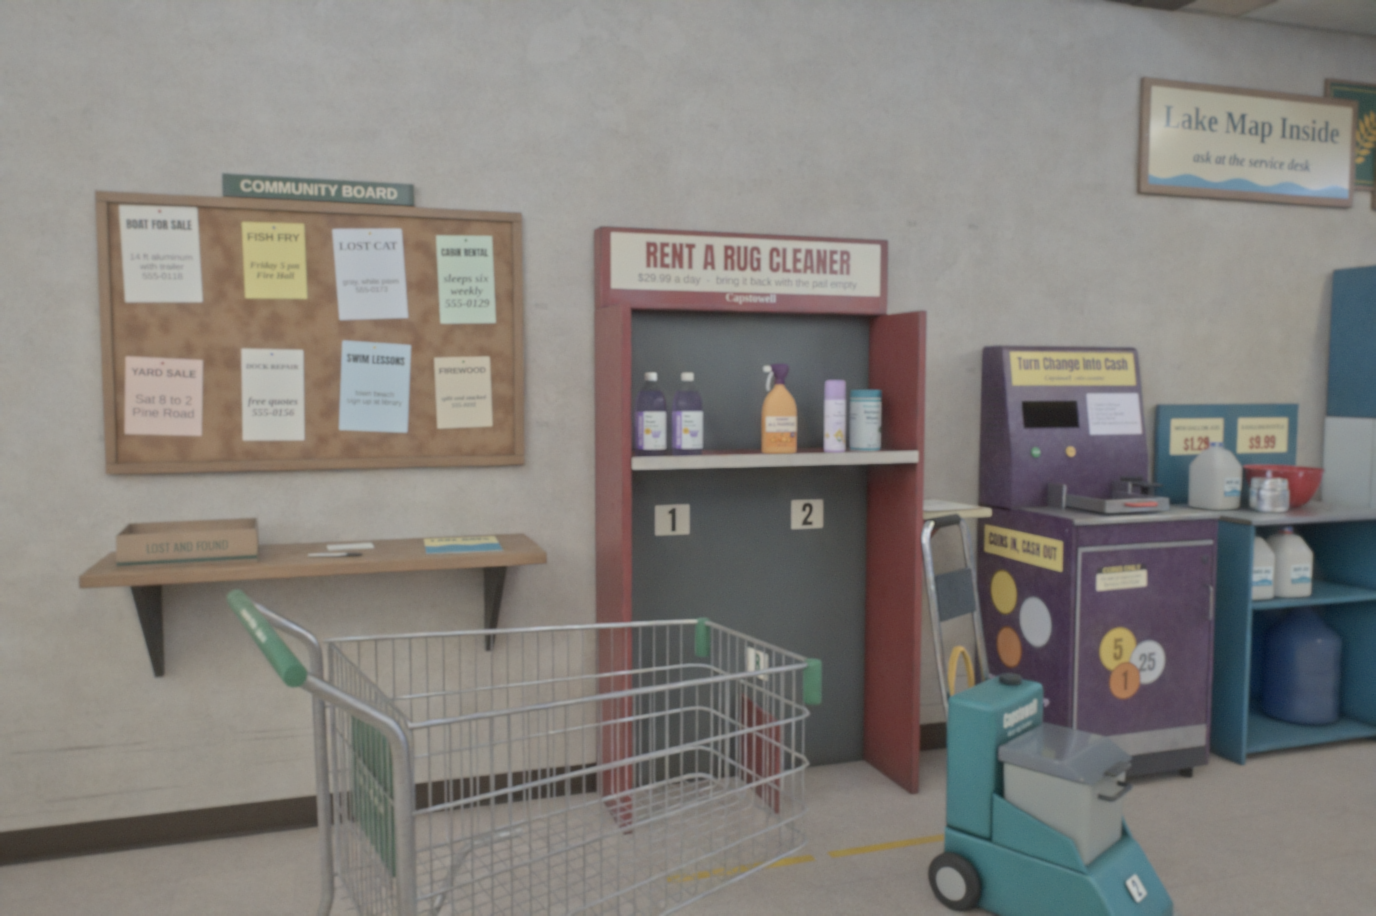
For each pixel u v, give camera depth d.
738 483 3.626
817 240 3.570
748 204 3.593
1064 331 4.036
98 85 2.955
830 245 3.586
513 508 3.409
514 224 3.318
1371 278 4.241
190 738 3.149
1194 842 3.178
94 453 3.016
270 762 3.226
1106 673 3.512
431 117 3.245
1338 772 3.749
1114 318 4.105
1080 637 3.468
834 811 3.402
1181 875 2.966
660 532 3.548
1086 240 4.039
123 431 3.017
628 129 3.443
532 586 3.447
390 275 3.218
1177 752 3.632
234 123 3.072
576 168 3.398
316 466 3.181
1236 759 3.828
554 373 3.421
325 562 2.861
